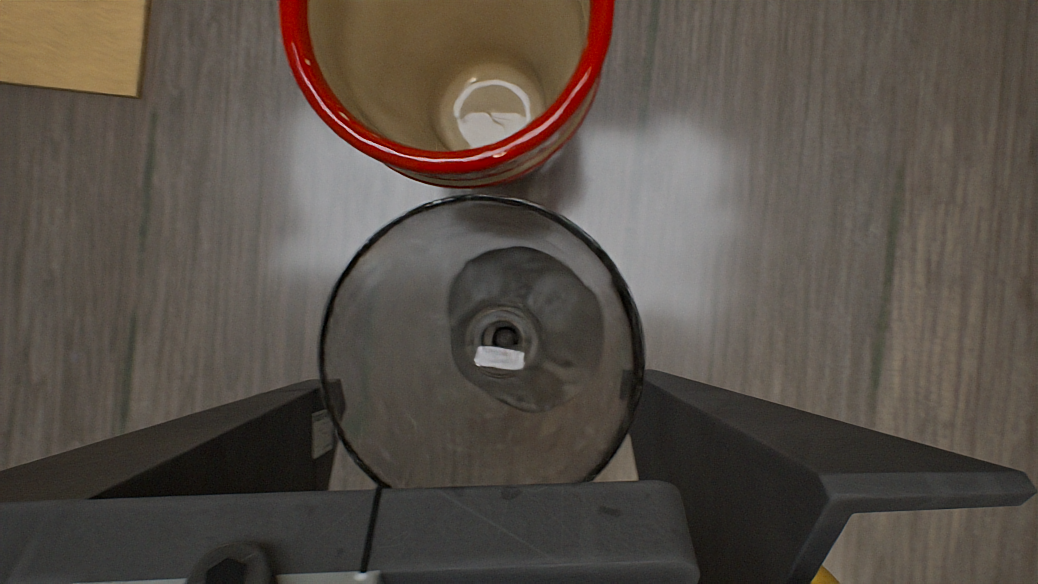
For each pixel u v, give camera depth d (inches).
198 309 11.34
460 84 10.66
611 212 10.88
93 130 11.46
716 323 10.76
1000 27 10.48
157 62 11.38
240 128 11.29
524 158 7.01
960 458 2.74
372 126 7.08
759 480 3.08
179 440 3.46
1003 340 10.47
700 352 10.78
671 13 10.81
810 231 10.67
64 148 11.50
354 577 2.04
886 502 2.47
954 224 10.52
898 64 10.58
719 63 10.76
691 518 4.21
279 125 11.24
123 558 2.08
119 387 11.43
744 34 10.73
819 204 10.66
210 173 11.33
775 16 10.70
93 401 11.46
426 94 9.88
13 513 2.40
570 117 6.46
